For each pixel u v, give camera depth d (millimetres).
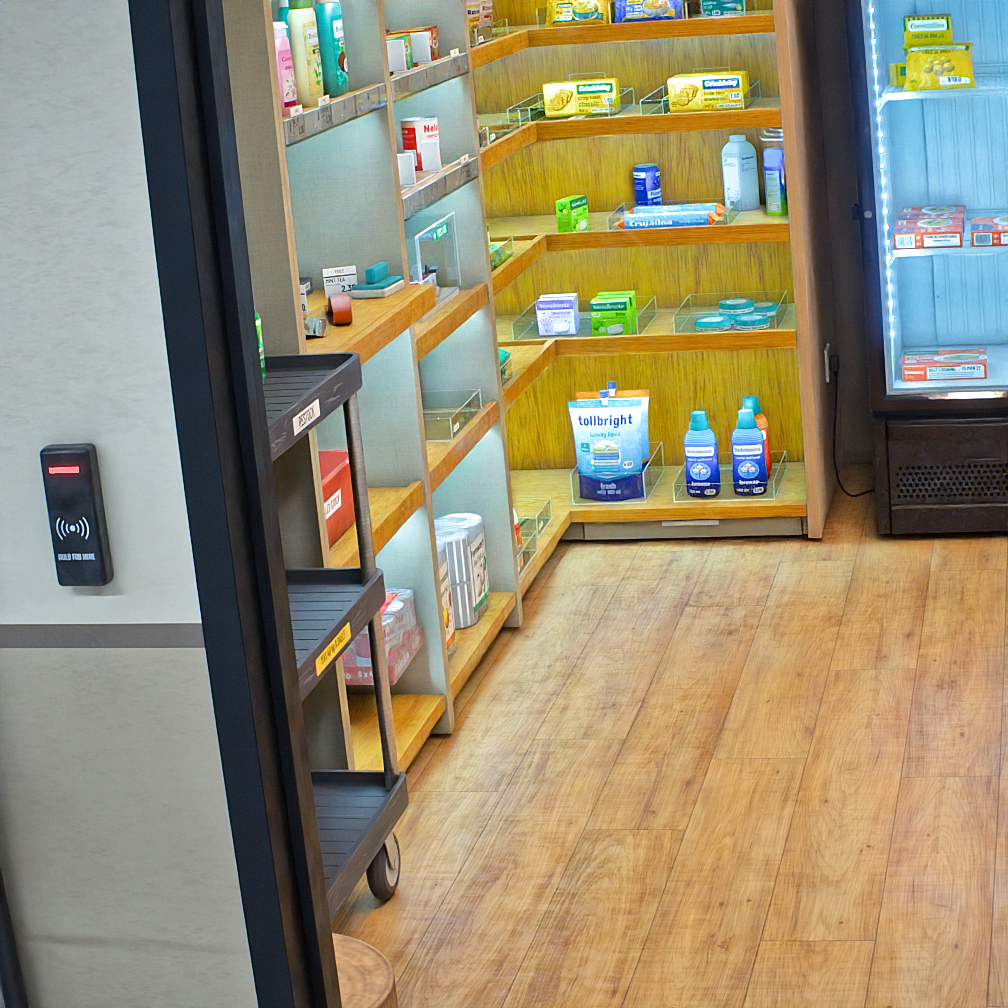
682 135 5654
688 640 4850
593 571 5393
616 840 3871
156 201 1773
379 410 4253
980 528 5340
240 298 1843
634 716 4441
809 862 3706
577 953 3465
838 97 5855
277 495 3652
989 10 5501
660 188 5656
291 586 3618
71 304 1816
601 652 4826
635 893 3657
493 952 3495
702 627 4924
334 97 3995
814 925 3477
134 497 1851
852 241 5954
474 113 4723
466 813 4046
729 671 4639
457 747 4365
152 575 1867
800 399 5777
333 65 3974
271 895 1926
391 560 4332
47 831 1961
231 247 1825
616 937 3507
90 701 1914
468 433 4620
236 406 1861
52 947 1996
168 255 1784
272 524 1943
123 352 1817
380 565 4340
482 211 4768
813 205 5546
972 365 5363
